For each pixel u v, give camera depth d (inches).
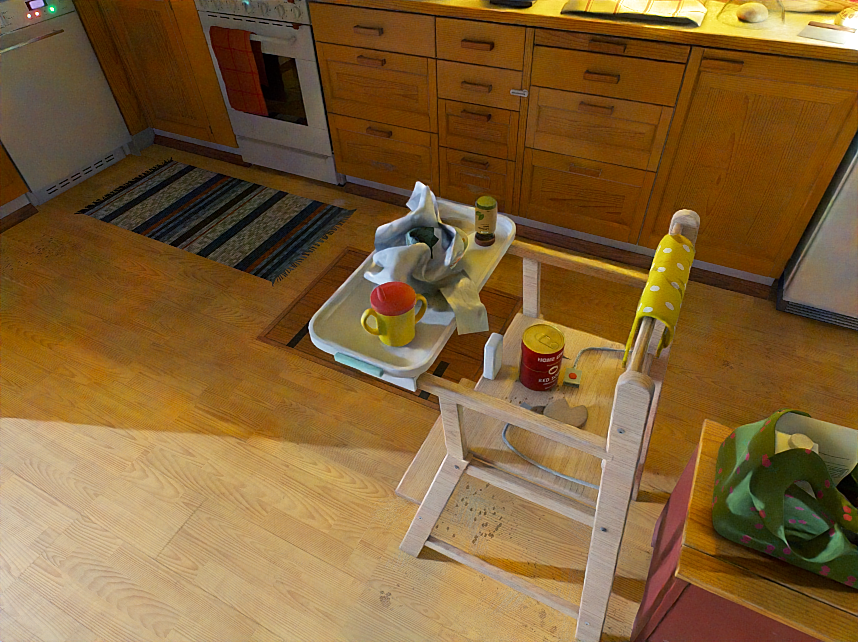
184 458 65.43
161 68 106.81
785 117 64.60
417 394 71.20
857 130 65.64
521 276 87.40
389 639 50.81
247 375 74.44
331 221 99.98
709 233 77.75
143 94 114.10
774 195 70.62
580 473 37.88
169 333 80.77
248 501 61.19
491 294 84.63
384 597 53.46
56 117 102.48
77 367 76.53
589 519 36.55
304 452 65.48
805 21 63.93
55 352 78.76
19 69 94.84
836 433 36.13
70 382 74.59
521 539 57.10
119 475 64.08
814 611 35.26
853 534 35.80
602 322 79.43
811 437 36.89
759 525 36.50
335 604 53.15
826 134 63.96
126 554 57.35
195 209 104.41
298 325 81.13
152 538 58.50
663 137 72.31
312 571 55.47
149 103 115.18
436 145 89.23
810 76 60.99
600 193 81.46
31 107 98.23
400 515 59.42
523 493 38.30
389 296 34.42
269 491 61.98
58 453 66.52
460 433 37.12
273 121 101.98
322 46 87.22
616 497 33.43
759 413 67.30
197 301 85.68
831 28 60.82
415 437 66.47
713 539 38.79
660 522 54.51
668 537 47.19
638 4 68.69
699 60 64.90
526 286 47.23
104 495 62.30
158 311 84.31
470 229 45.51
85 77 105.06
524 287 47.41
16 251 96.86
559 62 72.23
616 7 66.59
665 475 61.77
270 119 102.01
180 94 109.03
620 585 53.53
